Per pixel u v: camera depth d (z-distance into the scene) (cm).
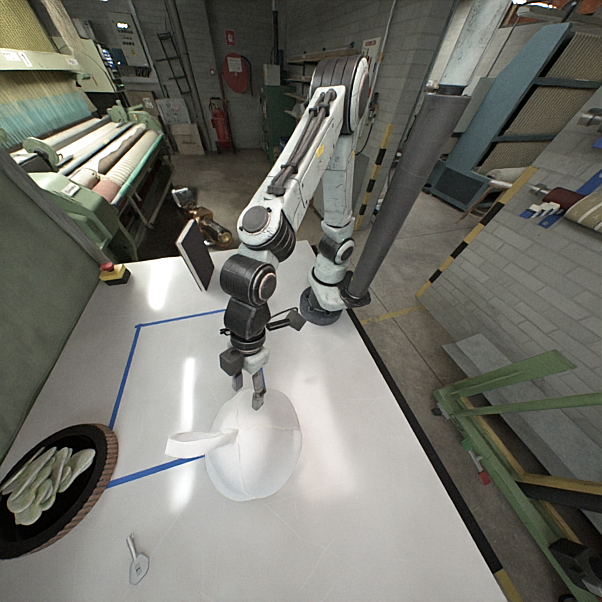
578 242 94.9
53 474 37.2
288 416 45.2
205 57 405.3
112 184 143.0
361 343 63.5
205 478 41.1
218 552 34.8
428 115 22.9
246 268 17.3
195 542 35.5
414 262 235.8
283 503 39.1
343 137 26.1
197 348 60.1
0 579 32.1
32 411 47.6
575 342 102.2
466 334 156.0
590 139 86.3
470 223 308.2
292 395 52.3
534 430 110.4
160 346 60.0
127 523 36.6
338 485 41.2
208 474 41.2
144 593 31.8
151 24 365.2
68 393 50.5
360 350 61.8
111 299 71.2
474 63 19.7
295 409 50.2
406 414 50.7
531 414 114.1
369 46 188.9
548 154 98.3
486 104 272.1
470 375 124.0
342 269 51.0
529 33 345.5
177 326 64.9
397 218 32.3
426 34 144.8
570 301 101.0
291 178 18.1
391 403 52.0
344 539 36.4
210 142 521.4
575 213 86.3
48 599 31.1
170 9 353.9
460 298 154.8
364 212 256.5
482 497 103.5
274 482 37.9
